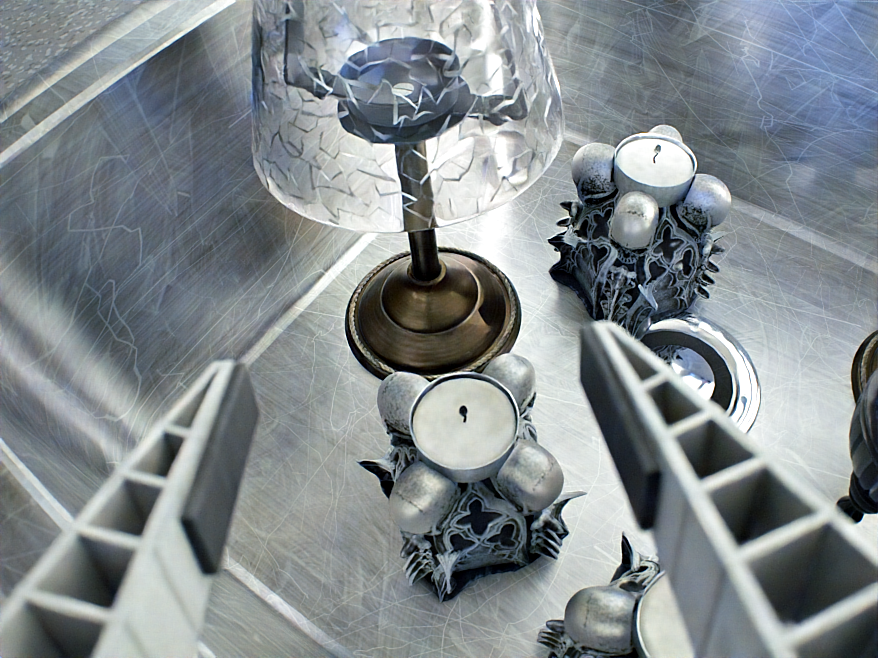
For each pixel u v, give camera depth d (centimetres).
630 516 30.0
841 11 29.5
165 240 28.6
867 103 31.8
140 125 25.1
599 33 38.9
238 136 29.6
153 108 25.3
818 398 32.8
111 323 27.8
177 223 28.8
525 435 27.3
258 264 34.3
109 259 26.4
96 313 26.9
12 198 21.7
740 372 33.9
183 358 32.4
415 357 34.4
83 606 5.5
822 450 31.2
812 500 6.0
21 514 13.2
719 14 33.7
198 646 11.8
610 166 31.5
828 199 37.0
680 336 35.5
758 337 35.2
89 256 25.6
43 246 23.6
